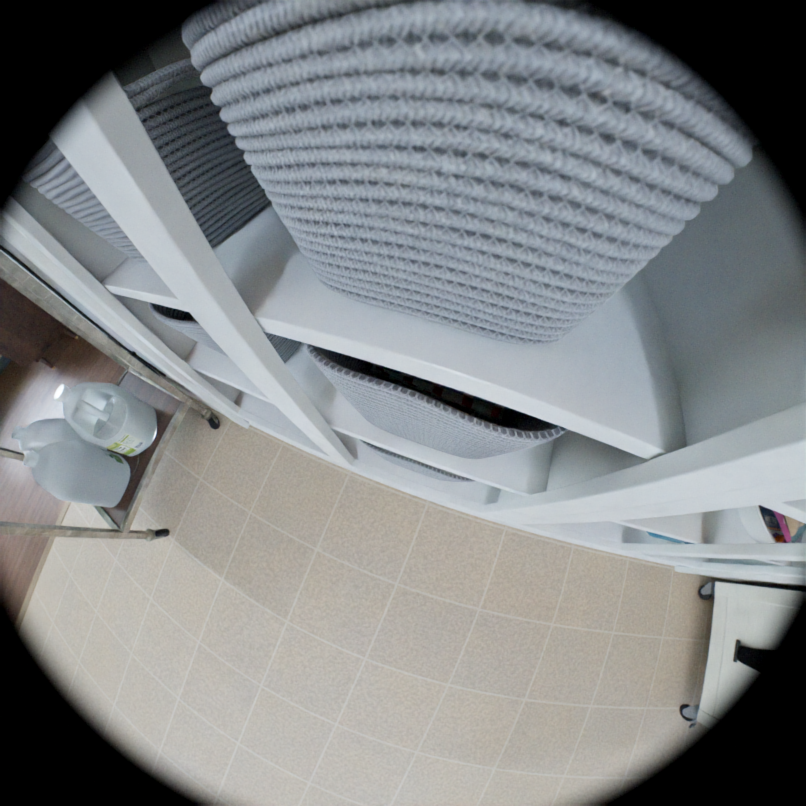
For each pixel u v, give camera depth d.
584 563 0.564
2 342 0.584
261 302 0.176
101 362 0.900
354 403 0.274
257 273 0.194
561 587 0.542
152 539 0.524
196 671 0.419
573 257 0.074
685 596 0.472
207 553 0.577
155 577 0.526
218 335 0.173
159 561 0.550
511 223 0.071
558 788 0.272
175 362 0.395
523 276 0.091
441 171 0.063
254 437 0.734
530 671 0.446
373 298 0.149
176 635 0.458
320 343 0.173
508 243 0.081
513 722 0.383
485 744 0.359
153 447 0.546
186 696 0.379
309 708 0.408
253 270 0.197
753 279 0.082
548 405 0.138
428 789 0.303
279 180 0.081
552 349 0.155
